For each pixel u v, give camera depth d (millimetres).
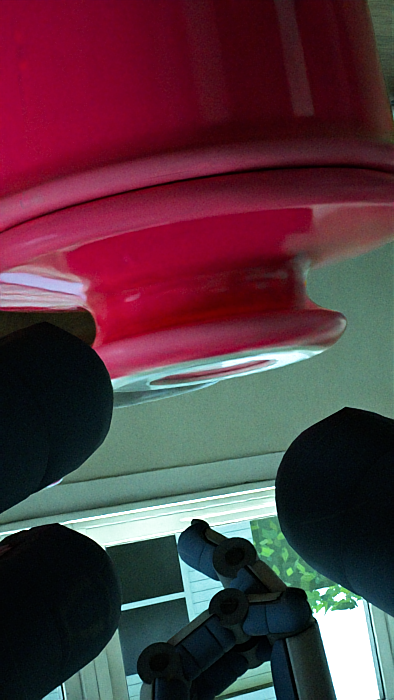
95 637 154
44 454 142
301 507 150
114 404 748
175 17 271
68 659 151
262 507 3544
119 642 3247
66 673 152
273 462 3480
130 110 269
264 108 271
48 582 151
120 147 268
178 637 558
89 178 266
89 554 157
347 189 274
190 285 289
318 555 150
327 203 273
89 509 3168
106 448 3236
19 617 146
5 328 640
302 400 3584
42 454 141
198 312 287
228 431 3437
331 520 147
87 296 301
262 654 576
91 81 271
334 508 146
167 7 271
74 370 147
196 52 270
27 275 286
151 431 3313
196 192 264
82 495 3164
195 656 553
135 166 264
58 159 272
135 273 288
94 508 3176
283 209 270
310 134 272
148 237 270
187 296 289
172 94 269
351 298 3741
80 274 287
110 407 151
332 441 151
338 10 288
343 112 281
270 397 3529
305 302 298
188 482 3329
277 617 555
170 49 270
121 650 3253
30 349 145
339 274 3733
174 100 268
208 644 555
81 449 148
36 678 147
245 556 584
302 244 292
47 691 151
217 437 3416
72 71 273
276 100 273
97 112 270
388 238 319
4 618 145
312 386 3611
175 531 3388
